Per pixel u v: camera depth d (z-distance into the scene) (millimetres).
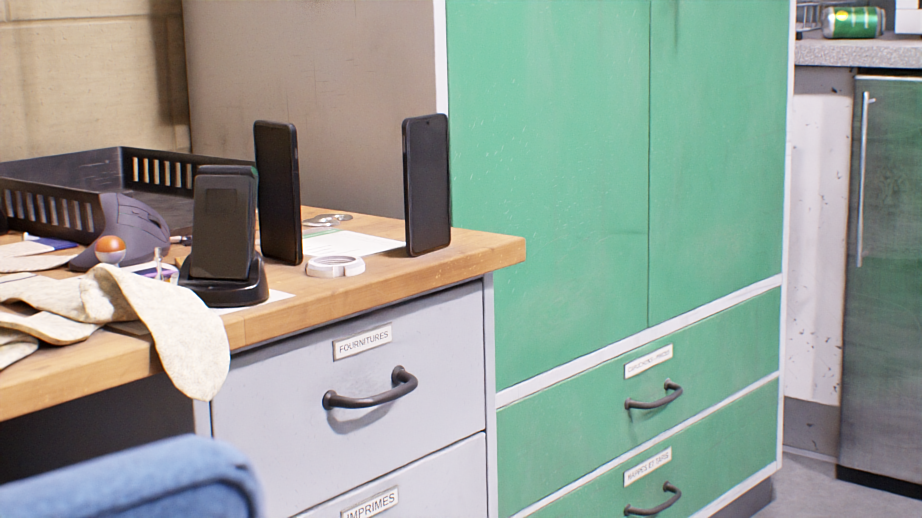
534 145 1735
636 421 2034
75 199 1411
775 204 2329
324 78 1690
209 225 1152
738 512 2407
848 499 2524
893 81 2377
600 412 1947
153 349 1033
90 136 1768
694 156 2078
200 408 1130
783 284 2396
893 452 2509
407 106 1601
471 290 1410
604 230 1896
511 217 1714
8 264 1312
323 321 1181
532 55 1708
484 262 1358
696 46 2041
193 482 417
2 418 935
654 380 2063
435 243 1348
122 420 1203
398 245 1375
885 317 2470
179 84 1875
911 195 2393
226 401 1153
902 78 2367
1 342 993
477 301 1421
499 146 1675
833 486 2589
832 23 2587
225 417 1154
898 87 2373
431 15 1549
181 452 422
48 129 1716
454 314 1392
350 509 1296
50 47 1704
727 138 2158
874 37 2599
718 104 2119
